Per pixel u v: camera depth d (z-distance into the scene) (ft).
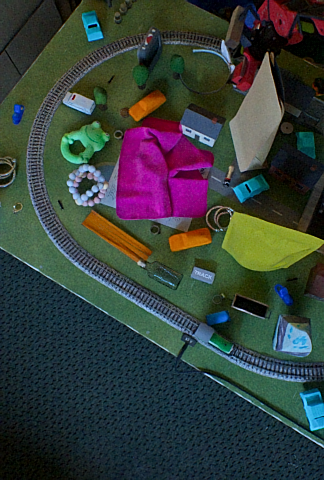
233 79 3.322
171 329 3.165
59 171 3.464
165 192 3.340
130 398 5.276
